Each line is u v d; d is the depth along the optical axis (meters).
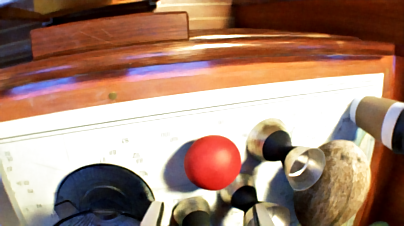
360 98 0.338
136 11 1.001
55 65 0.210
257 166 0.335
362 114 0.322
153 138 0.285
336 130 0.360
